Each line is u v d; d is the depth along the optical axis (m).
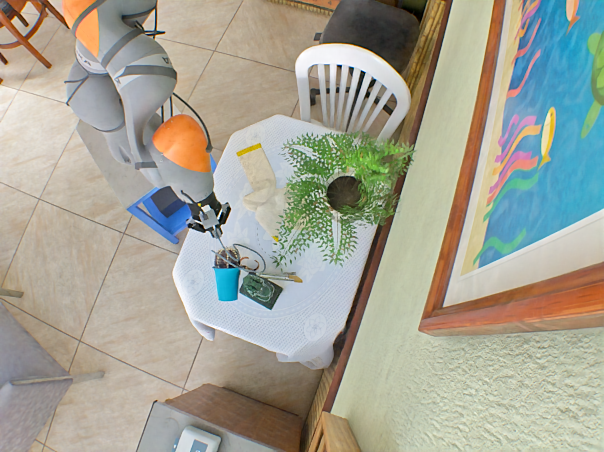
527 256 0.211
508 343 0.234
